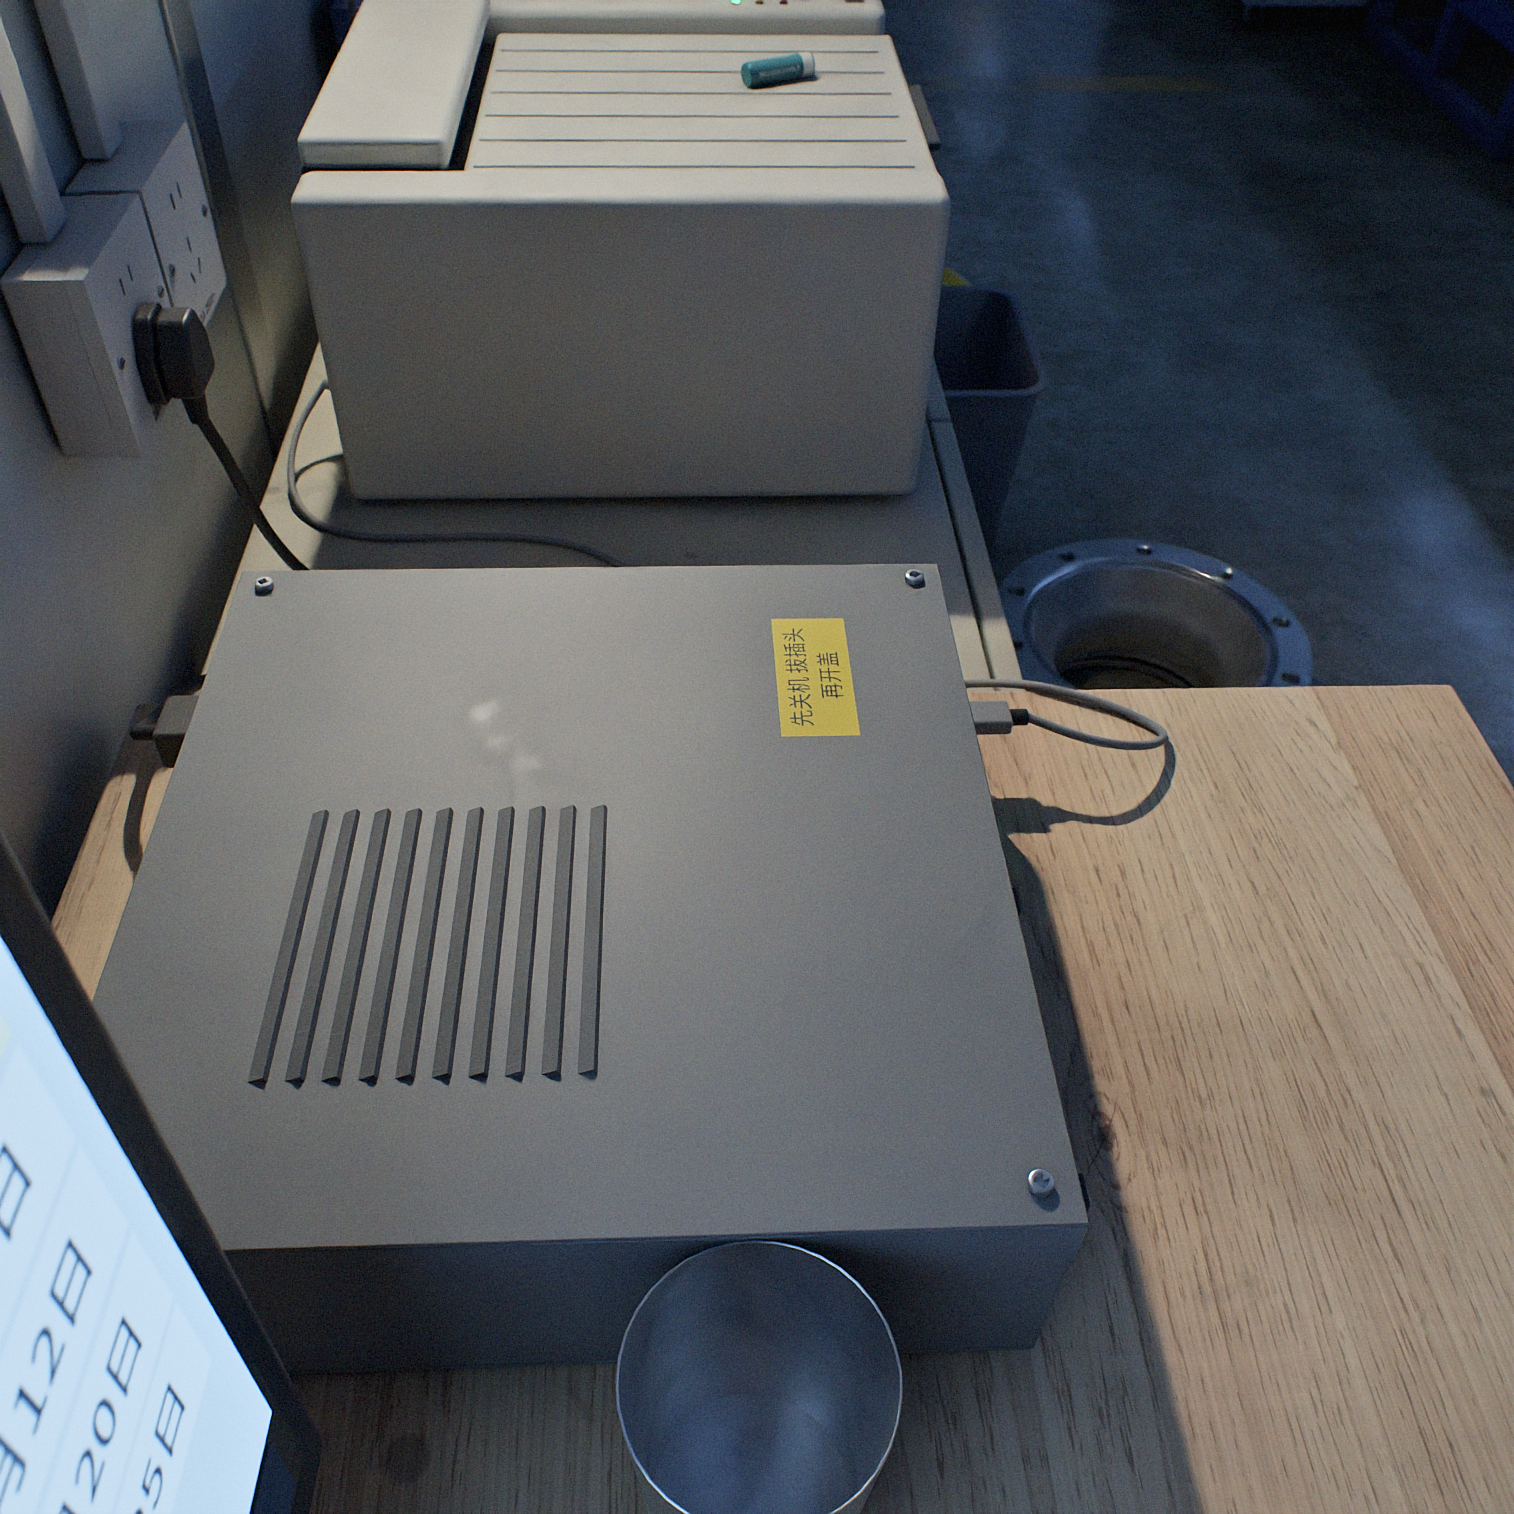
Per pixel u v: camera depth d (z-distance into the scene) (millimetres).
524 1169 399
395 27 890
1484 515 2129
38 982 197
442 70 837
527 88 904
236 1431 280
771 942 459
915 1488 433
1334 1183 509
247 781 507
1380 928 594
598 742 524
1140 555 1773
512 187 755
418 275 774
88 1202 213
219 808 497
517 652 560
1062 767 660
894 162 829
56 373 609
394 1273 394
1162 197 2942
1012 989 447
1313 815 640
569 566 846
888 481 882
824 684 549
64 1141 205
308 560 845
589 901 469
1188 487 2169
